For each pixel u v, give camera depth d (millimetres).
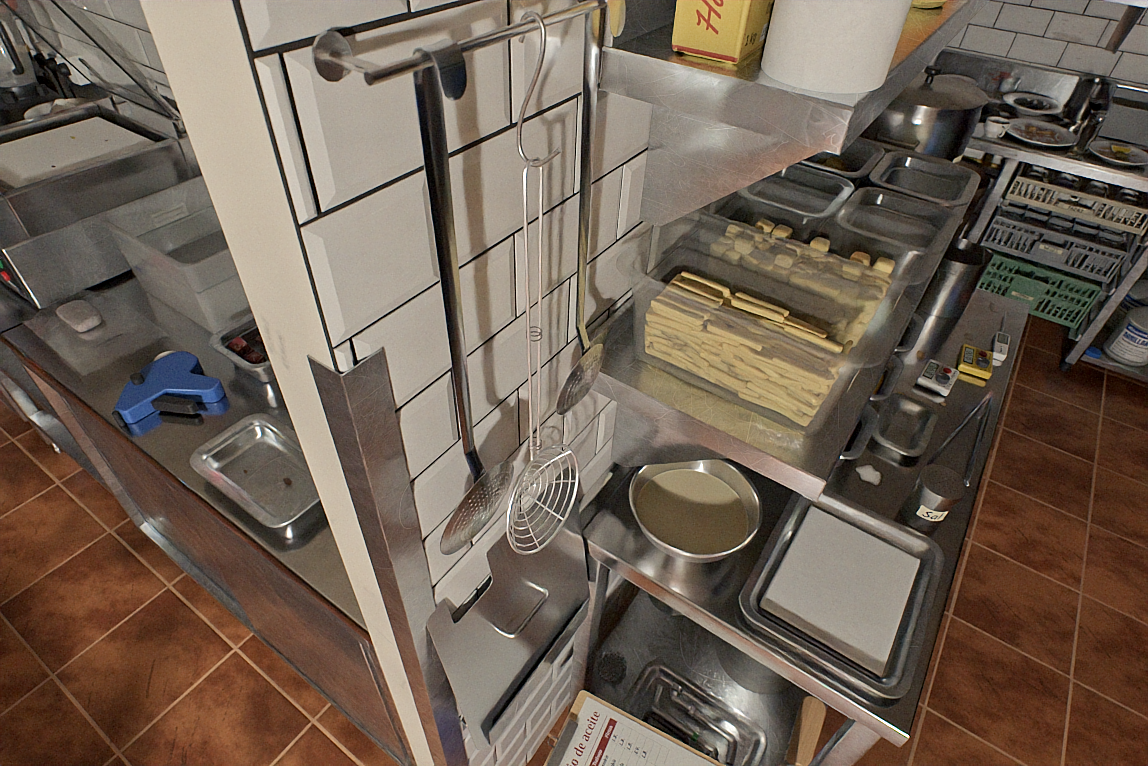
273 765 1633
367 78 360
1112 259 2651
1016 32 2885
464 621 879
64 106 1796
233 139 409
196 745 1659
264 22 347
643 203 823
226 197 456
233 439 1203
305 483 1167
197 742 1664
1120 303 2926
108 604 1927
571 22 560
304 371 544
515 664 1042
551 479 967
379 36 411
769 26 558
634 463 1127
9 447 2351
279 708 1732
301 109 388
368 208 460
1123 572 2142
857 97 530
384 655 939
